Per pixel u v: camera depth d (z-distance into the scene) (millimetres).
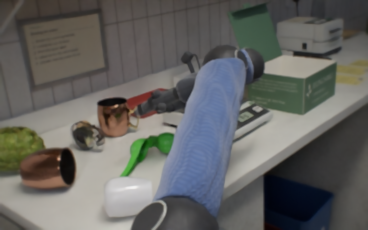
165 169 626
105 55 1448
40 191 1000
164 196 578
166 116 1304
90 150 1190
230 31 1943
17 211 929
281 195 1997
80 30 1368
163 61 1671
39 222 885
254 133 1234
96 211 908
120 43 1503
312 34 1944
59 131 1332
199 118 687
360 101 1459
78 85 1410
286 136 1203
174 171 607
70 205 936
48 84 1316
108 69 1468
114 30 1473
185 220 520
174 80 1657
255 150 1132
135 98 1516
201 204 594
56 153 965
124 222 865
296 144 1184
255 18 1498
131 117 1410
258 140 1189
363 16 2971
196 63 1784
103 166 1096
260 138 1200
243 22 1447
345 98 1462
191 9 1730
